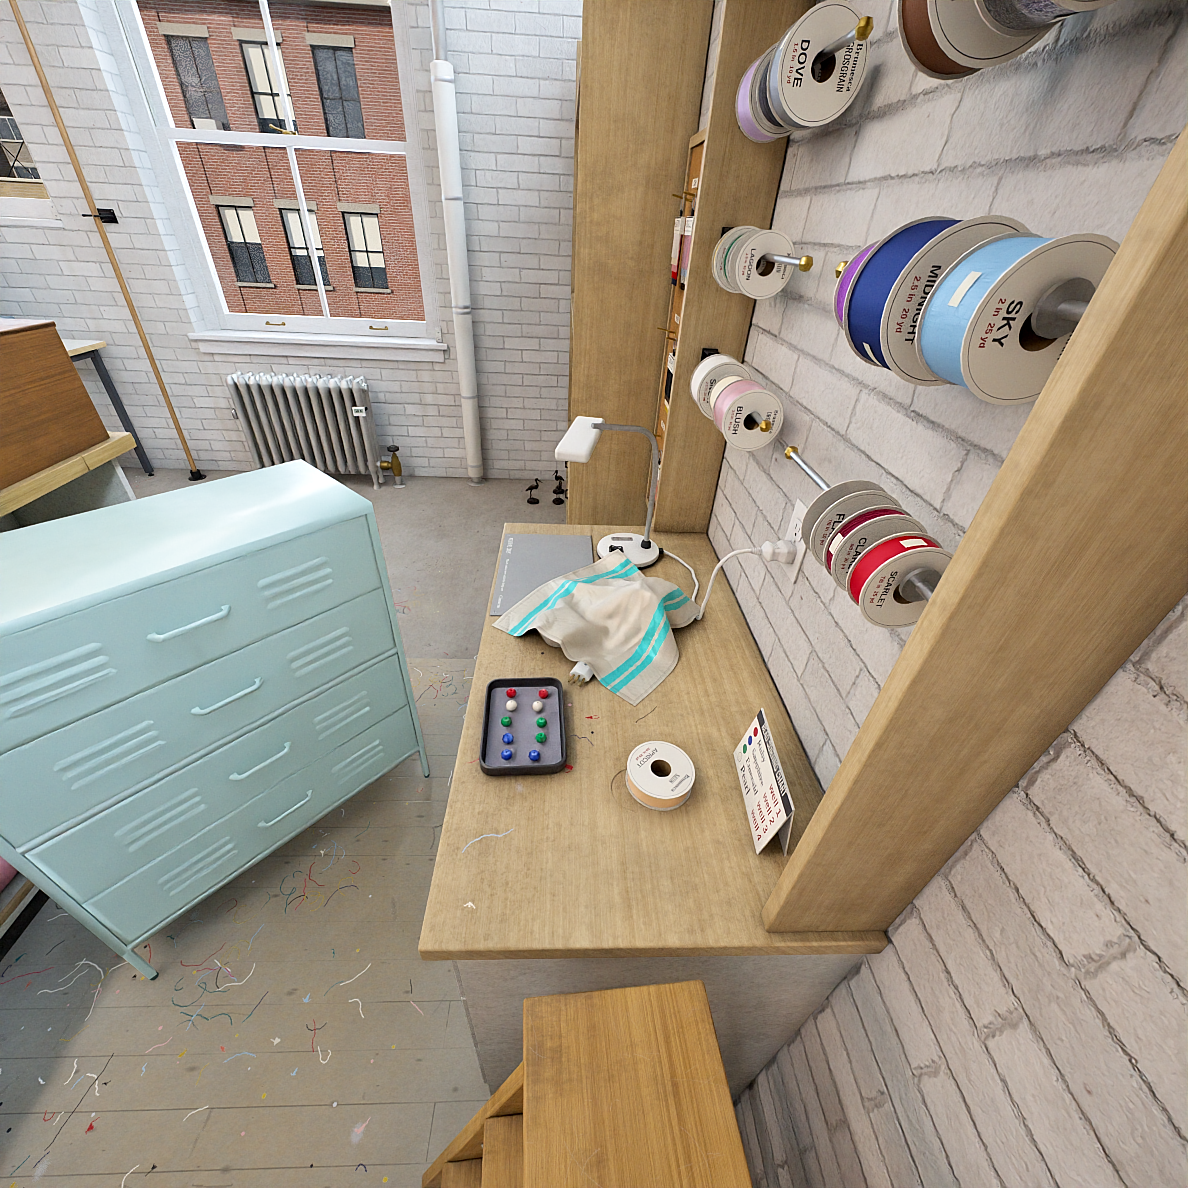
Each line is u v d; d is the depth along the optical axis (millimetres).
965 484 476
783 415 870
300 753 1215
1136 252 210
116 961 1202
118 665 859
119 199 2604
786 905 526
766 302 953
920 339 371
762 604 945
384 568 1174
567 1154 427
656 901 585
